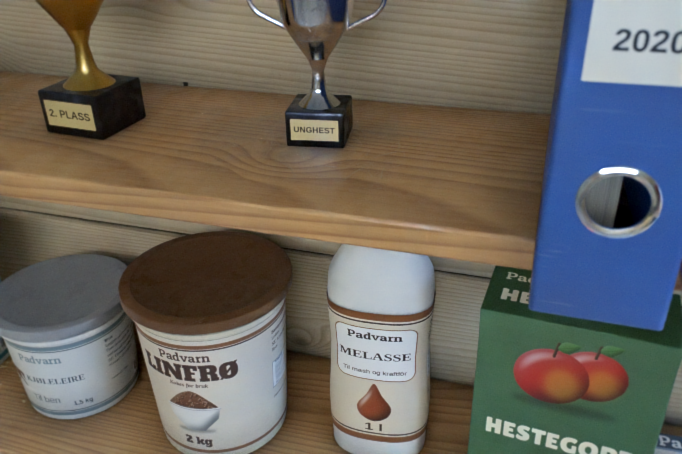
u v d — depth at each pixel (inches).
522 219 15.88
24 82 26.61
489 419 22.00
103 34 26.02
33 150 20.38
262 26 23.88
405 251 16.25
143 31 25.43
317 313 29.40
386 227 16.08
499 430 22.06
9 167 19.29
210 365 22.74
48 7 19.59
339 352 23.31
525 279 21.39
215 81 25.50
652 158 10.74
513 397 21.21
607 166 11.01
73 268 28.41
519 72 21.92
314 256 28.02
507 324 20.03
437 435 26.14
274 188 17.68
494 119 21.79
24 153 20.19
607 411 20.14
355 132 21.09
